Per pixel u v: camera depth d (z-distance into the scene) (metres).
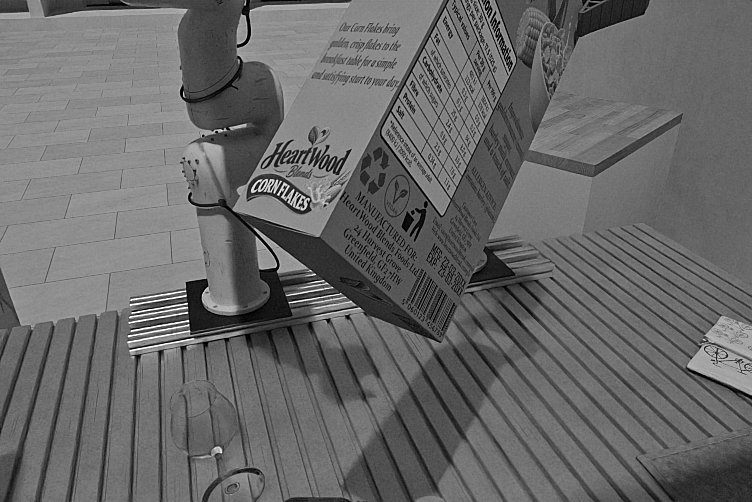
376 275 0.357
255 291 1.078
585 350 1.024
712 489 0.762
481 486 0.770
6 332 1.077
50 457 0.830
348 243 0.327
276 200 0.333
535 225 1.871
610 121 2.061
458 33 0.364
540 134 1.927
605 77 2.782
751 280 2.210
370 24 0.364
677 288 1.204
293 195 0.328
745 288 1.204
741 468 0.792
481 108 0.410
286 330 1.076
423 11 0.347
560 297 1.174
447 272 0.429
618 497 0.756
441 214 0.402
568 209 1.772
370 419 0.879
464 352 1.019
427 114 0.358
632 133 1.934
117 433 0.854
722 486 0.766
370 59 0.349
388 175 0.342
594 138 1.887
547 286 1.211
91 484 0.775
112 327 1.085
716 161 2.274
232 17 0.829
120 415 0.886
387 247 0.359
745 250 2.214
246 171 0.971
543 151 1.774
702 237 2.392
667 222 2.556
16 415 0.887
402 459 0.810
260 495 0.758
